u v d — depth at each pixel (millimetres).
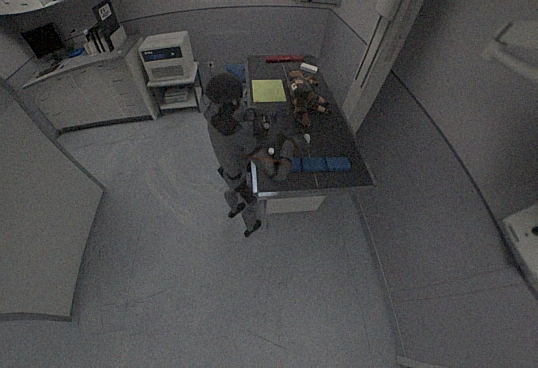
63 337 1160
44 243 1112
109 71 1796
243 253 1595
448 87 804
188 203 1831
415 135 1063
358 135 1696
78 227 1485
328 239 1660
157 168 2047
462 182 781
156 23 1938
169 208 1800
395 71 1165
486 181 659
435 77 872
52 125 2234
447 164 861
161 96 2647
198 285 1457
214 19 1994
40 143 1110
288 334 1291
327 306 1385
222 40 2199
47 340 1120
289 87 1390
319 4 800
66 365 1055
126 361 1149
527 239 462
